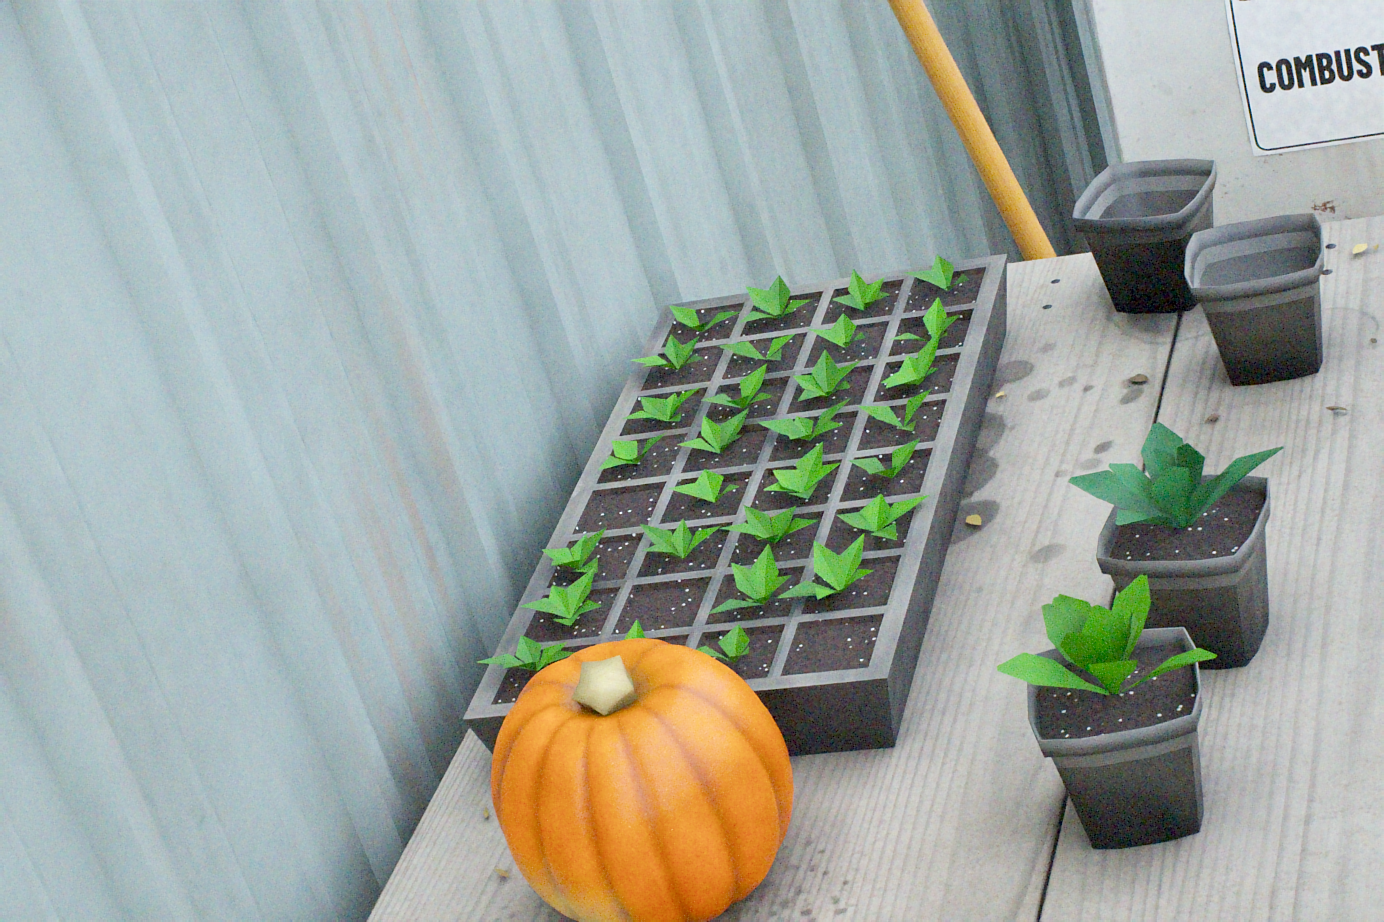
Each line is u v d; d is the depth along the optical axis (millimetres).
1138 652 1516
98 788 1433
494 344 1971
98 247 1510
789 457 1866
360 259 1772
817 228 2689
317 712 1671
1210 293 1842
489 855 1656
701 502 1850
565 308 2049
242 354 1641
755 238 2486
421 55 1909
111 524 1493
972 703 1652
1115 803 1476
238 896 1570
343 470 1743
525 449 2002
